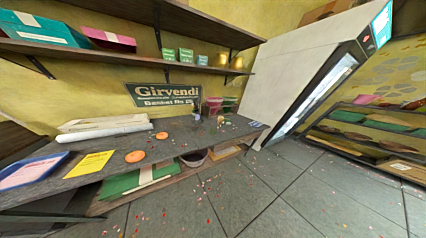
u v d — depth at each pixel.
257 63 0.942
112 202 0.593
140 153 0.414
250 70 1.054
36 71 0.436
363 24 0.456
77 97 0.587
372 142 1.103
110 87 0.625
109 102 0.674
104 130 0.553
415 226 0.645
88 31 0.352
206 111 0.949
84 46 0.401
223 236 0.570
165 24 0.507
